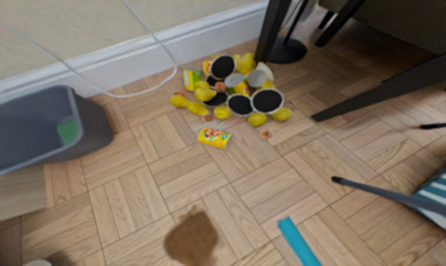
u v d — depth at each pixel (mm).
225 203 339
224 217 326
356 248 290
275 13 303
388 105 437
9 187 323
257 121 376
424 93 450
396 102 440
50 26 309
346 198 331
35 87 405
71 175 390
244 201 339
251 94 485
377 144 384
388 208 317
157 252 304
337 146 387
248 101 411
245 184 356
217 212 332
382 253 284
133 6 340
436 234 293
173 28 430
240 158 387
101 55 407
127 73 500
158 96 503
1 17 268
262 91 377
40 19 293
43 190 370
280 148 393
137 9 349
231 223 320
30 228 337
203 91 370
